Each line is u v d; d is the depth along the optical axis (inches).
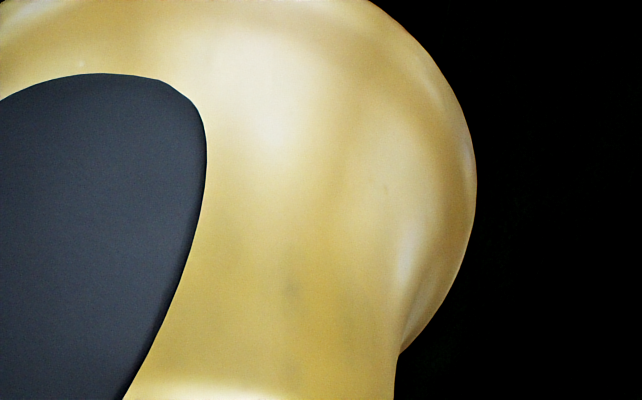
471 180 4.16
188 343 2.93
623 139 4.05
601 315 4.89
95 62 3.70
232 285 3.09
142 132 2.12
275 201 3.36
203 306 3.03
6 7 3.96
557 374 5.29
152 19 3.64
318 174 3.49
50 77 3.79
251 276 3.13
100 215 1.98
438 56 3.93
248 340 2.95
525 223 4.52
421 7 3.78
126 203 1.99
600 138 4.07
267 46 3.59
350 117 3.63
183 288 3.09
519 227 4.55
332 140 3.57
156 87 2.34
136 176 2.02
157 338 2.96
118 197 1.99
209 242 3.21
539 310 4.94
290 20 3.59
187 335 2.95
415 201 3.85
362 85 3.66
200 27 3.60
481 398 5.54
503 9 3.70
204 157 2.13
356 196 3.56
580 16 3.65
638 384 5.25
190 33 3.60
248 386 2.82
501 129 4.15
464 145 4.03
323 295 3.21
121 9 3.67
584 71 3.83
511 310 4.97
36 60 3.83
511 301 4.92
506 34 3.79
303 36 3.60
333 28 3.61
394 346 3.61
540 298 4.87
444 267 4.34
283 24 3.59
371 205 3.61
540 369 5.28
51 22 3.79
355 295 3.34
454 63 3.94
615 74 3.81
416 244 3.90
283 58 3.59
